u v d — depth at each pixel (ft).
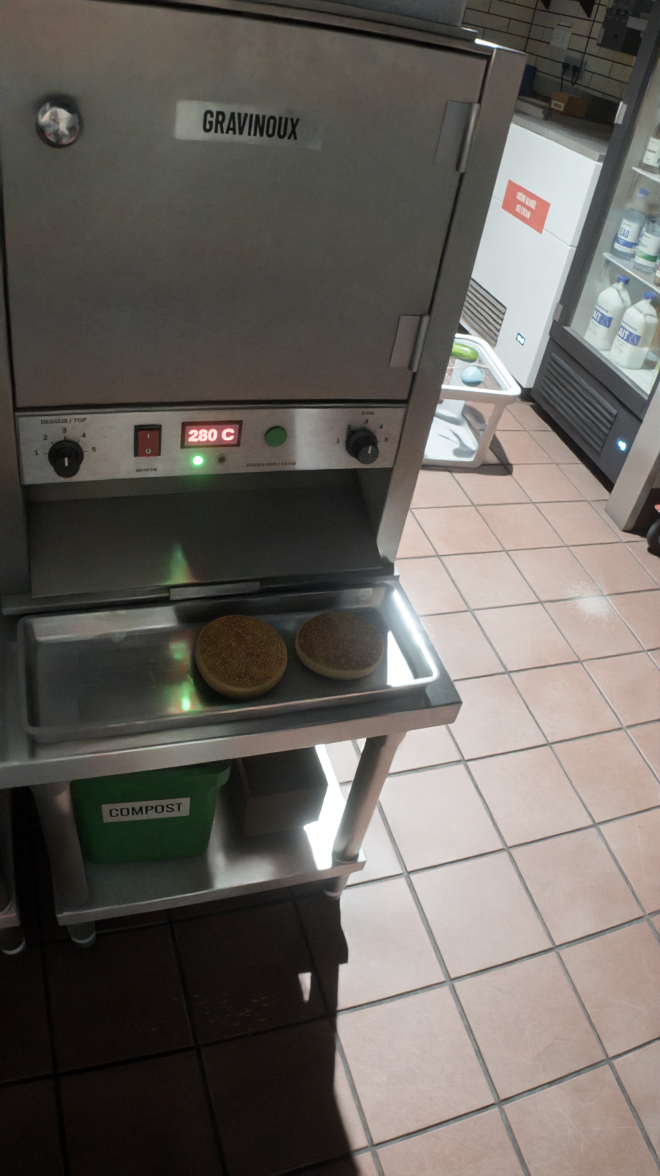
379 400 2.584
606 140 8.041
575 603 6.225
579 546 6.854
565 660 5.695
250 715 2.518
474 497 7.142
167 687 2.573
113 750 2.363
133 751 2.384
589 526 7.126
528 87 9.721
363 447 2.569
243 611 2.847
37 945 3.538
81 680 2.530
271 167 1.923
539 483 7.547
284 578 2.945
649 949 4.021
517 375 8.805
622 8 8.515
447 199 2.125
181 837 3.359
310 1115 3.159
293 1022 3.483
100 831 3.174
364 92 1.848
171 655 2.682
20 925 3.347
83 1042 3.231
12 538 2.477
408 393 2.575
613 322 7.739
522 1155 3.140
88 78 1.638
